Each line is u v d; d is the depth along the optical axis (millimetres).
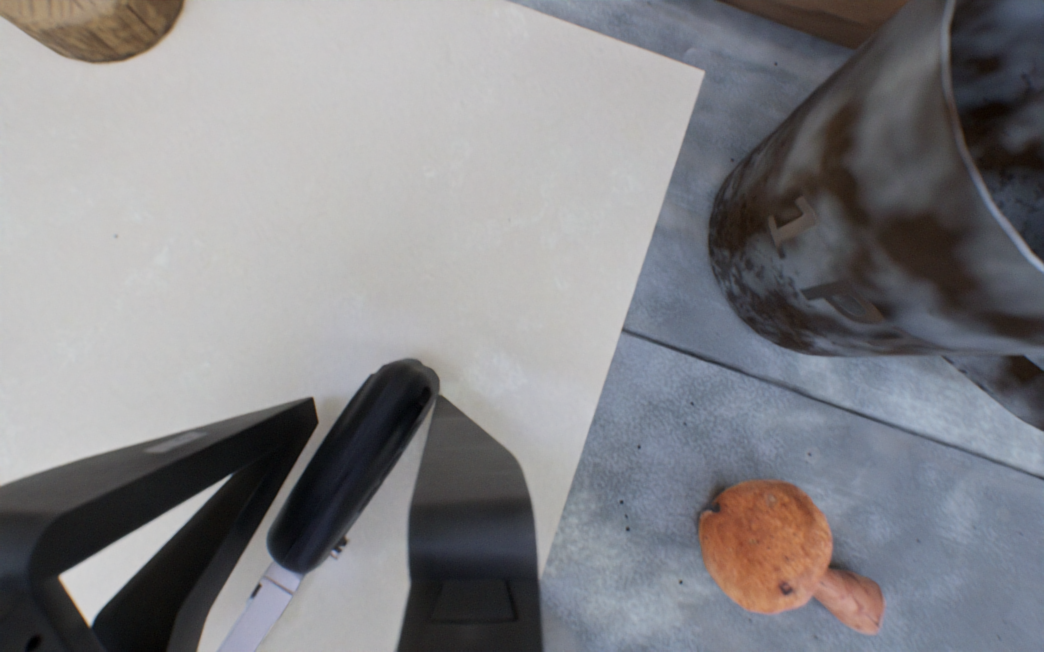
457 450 94
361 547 145
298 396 149
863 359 160
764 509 133
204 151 156
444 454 92
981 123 134
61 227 151
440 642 60
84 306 149
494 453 91
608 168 161
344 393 149
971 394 160
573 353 154
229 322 150
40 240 150
